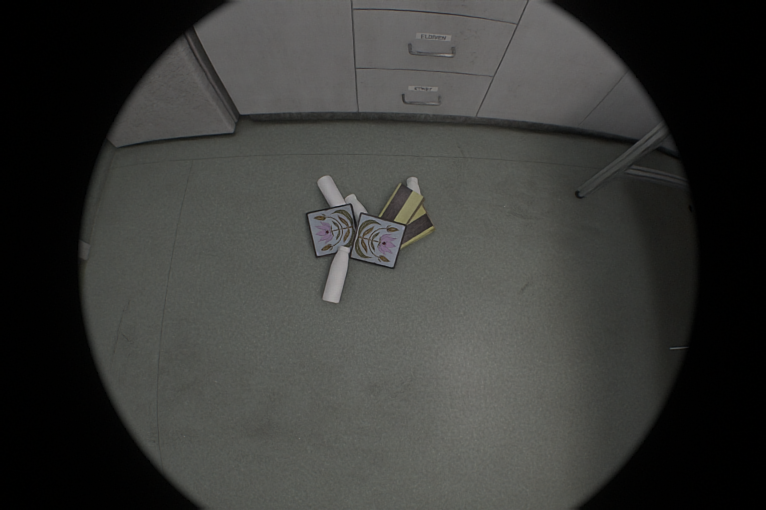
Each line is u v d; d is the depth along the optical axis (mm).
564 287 957
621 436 829
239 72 769
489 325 909
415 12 620
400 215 916
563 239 1004
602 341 914
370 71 803
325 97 900
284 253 933
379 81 842
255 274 910
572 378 877
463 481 782
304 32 664
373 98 912
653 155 1158
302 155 1032
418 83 851
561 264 978
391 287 924
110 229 918
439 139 1083
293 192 991
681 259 1022
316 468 772
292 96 886
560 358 893
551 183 1064
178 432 766
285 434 792
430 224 883
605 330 925
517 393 858
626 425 840
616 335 922
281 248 937
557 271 971
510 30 653
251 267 915
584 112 934
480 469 794
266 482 750
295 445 786
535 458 807
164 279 886
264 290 898
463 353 882
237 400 808
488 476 789
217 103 859
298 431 797
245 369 833
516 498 771
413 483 775
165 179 981
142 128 892
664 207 1082
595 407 855
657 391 873
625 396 867
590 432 832
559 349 900
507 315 921
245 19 600
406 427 817
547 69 769
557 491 778
